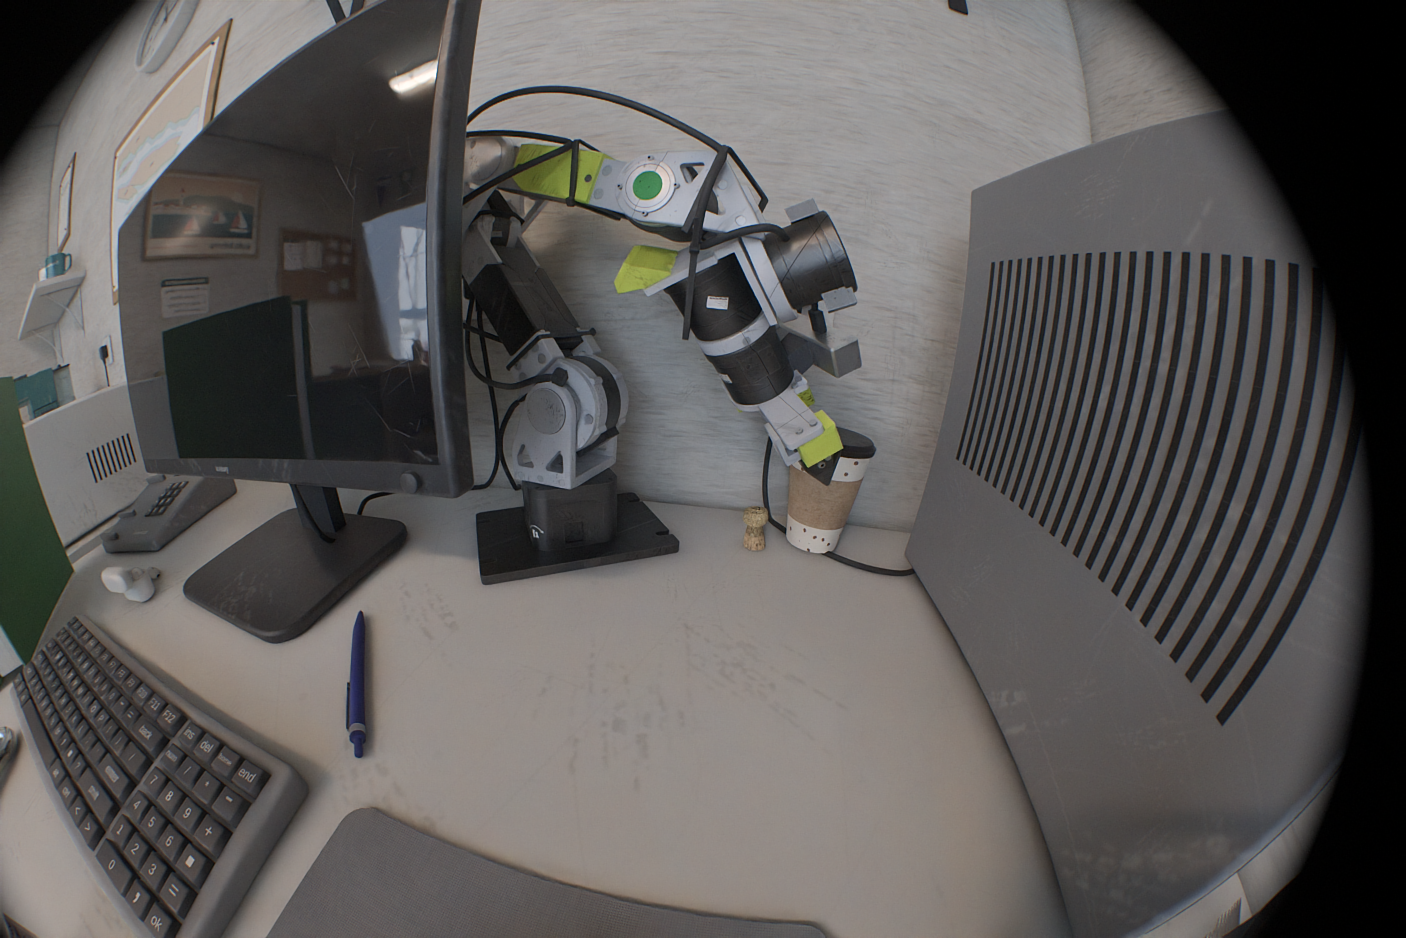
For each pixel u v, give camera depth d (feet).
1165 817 0.198
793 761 0.675
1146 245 0.236
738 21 0.714
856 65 0.722
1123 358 0.354
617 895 0.480
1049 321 0.525
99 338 1.790
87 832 0.242
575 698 0.804
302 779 0.540
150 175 1.003
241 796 0.439
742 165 0.633
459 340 0.632
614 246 1.236
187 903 0.266
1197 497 0.240
